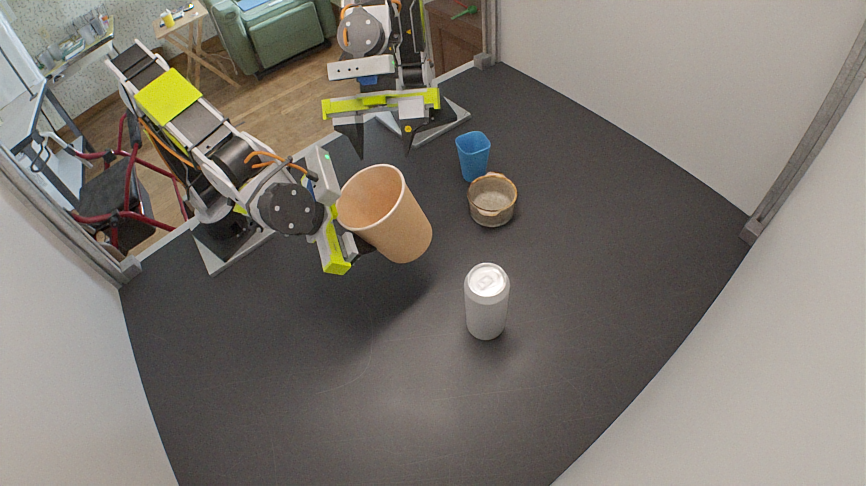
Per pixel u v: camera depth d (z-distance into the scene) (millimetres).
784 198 646
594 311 699
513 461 567
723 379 204
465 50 1547
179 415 645
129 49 487
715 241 751
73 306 597
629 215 813
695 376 294
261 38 2584
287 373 685
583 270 750
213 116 495
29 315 453
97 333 632
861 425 56
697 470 128
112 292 793
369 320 734
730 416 144
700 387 245
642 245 767
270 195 463
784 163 644
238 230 855
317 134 2375
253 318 757
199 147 476
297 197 482
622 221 806
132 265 826
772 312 208
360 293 770
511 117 1031
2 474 251
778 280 255
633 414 452
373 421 625
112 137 2752
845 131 353
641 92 859
